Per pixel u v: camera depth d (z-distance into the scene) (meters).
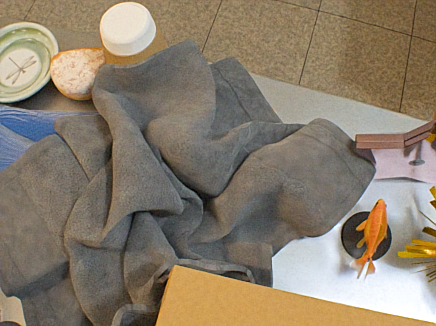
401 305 0.434
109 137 0.440
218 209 0.424
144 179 0.384
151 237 0.405
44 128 0.492
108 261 0.420
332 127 0.431
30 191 0.419
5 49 0.529
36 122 0.492
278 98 0.509
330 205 0.421
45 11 1.601
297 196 0.416
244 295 0.314
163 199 0.392
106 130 0.452
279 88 0.513
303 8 1.574
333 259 0.451
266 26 1.552
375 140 0.411
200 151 0.394
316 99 0.507
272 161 0.412
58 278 0.438
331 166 0.415
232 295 0.314
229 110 0.489
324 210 0.420
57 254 0.415
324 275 0.446
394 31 1.538
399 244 0.453
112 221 0.375
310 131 0.427
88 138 0.431
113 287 0.416
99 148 0.425
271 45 1.527
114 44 0.415
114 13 0.423
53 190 0.412
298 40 1.531
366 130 0.494
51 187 0.413
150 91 0.458
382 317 0.307
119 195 0.377
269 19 1.561
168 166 0.414
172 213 0.413
